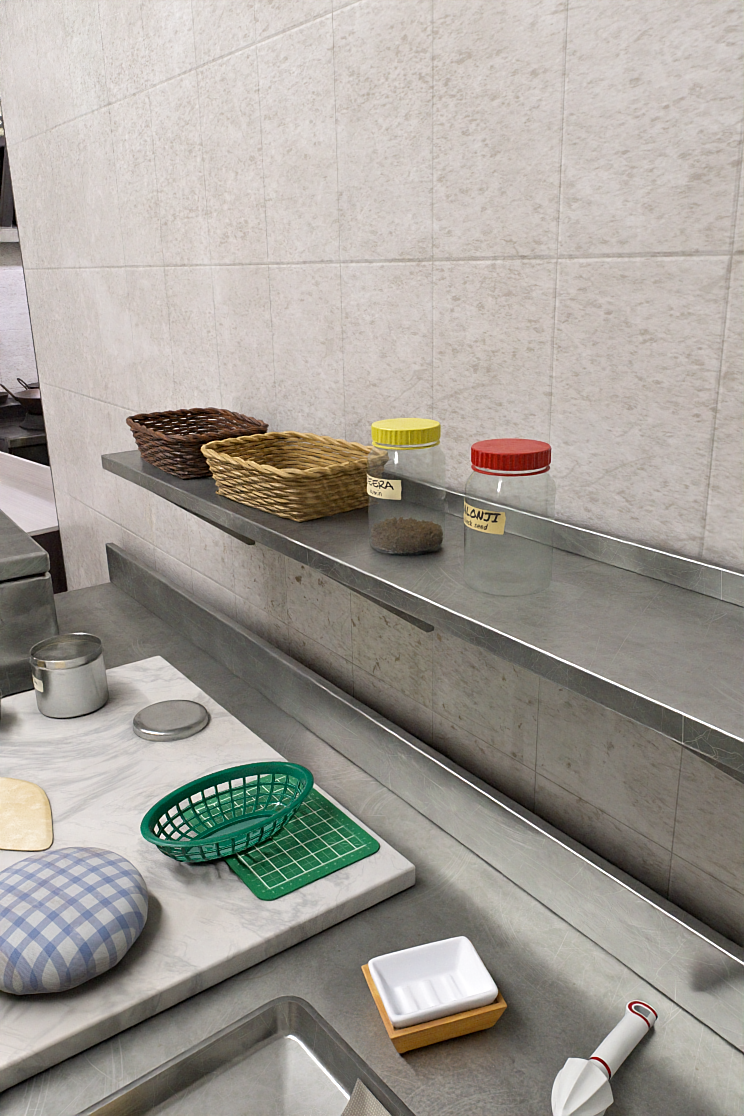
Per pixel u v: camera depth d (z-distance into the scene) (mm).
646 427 871
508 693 1122
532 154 917
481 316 1026
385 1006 884
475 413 1067
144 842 1174
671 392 840
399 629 1293
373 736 1336
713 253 777
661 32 775
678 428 841
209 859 1108
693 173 777
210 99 1428
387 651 1331
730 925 910
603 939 1011
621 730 978
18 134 2239
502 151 950
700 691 654
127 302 1880
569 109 869
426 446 938
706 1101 830
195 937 1006
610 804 1015
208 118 1445
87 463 2320
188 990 956
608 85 828
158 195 1654
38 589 1631
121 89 1692
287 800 1252
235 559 1701
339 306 1252
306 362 1353
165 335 1756
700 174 772
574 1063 818
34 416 4230
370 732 1340
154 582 1974
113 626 1959
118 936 948
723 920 916
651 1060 874
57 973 908
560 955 1008
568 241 902
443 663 1222
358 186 1163
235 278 1480
